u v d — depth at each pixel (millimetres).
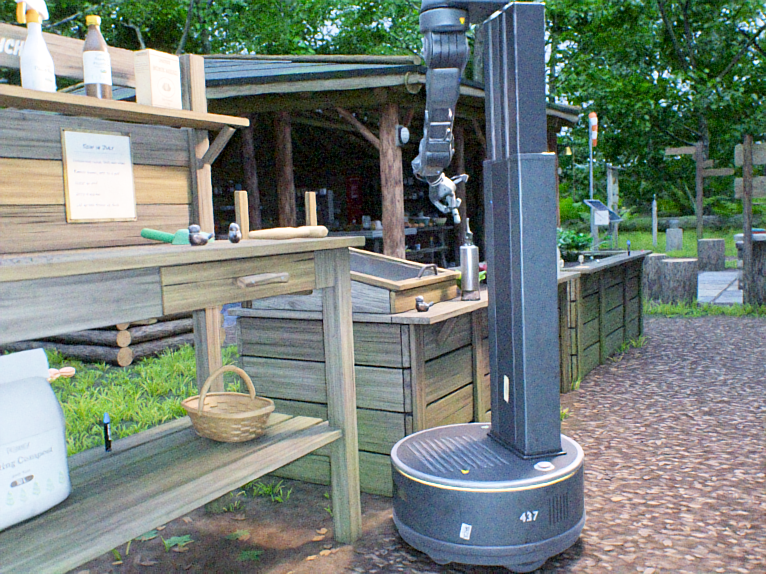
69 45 1867
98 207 1936
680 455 2671
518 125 1894
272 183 15740
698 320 5772
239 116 7342
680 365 4174
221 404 2126
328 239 1885
